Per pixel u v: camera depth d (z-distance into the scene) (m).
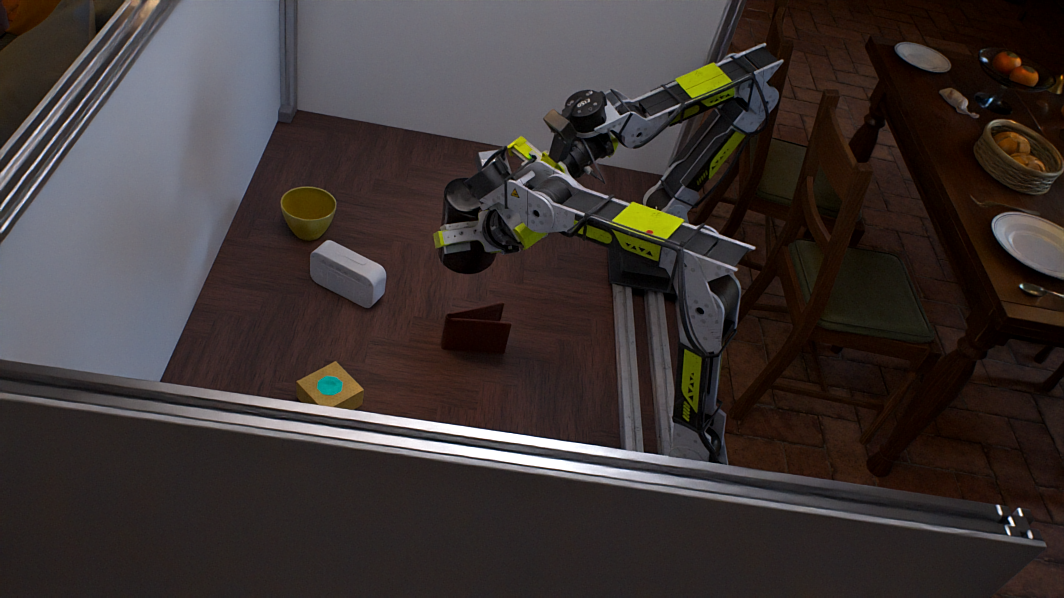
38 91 2.089
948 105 2.716
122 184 1.087
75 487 0.687
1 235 0.754
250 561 0.755
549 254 1.765
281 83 1.886
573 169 1.434
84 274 1.016
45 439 0.645
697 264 1.039
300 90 1.930
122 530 0.728
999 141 2.502
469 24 1.808
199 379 1.386
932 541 0.693
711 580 0.748
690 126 1.928
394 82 1.907
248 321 1.491
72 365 1.024
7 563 0.773
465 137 1.997
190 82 1.286
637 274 1.697
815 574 0.735
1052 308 2.045
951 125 2.623
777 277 3.211
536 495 0.671
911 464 2.672
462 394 1.463
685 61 1.847
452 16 1.797
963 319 3.239
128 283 1.163
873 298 2.473
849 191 2.075
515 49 1.843
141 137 1.126
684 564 0.732
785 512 0.674
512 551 0.728
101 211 1.036
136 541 0.739
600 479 0.659
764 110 1.526
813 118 4.137
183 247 1.380
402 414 1.410
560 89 1.903
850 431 2.722
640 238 1.051
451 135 1.995
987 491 2.649
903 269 2.609
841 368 2.922
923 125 2.589
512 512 0.688
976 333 2.190
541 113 1.946
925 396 2.369
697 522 0.688
